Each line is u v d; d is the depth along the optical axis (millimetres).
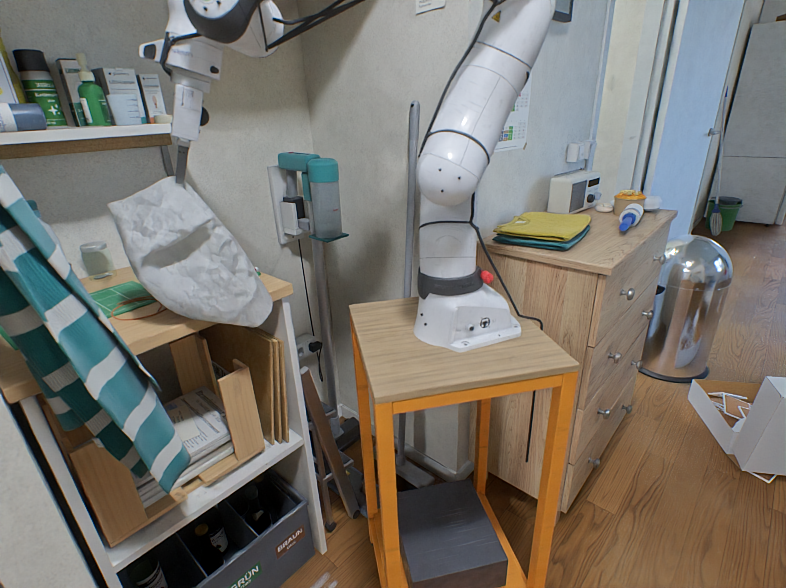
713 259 1875
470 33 1009
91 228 1076
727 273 1886
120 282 1043
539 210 1538
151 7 1058
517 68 661
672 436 1755
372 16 1164
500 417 1392
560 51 1364
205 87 732
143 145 1099
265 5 651
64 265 568
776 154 4155
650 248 1321
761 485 1519
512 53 648
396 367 790
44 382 621
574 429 1220
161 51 697
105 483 824
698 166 2816
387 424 739
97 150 1030
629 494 1508
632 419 1857
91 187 1056
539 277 1137
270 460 1095
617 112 2420
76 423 663
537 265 1130
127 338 775
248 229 1398
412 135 1165
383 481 789
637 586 1224
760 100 4107
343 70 1296
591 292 1056
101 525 838
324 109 1405
